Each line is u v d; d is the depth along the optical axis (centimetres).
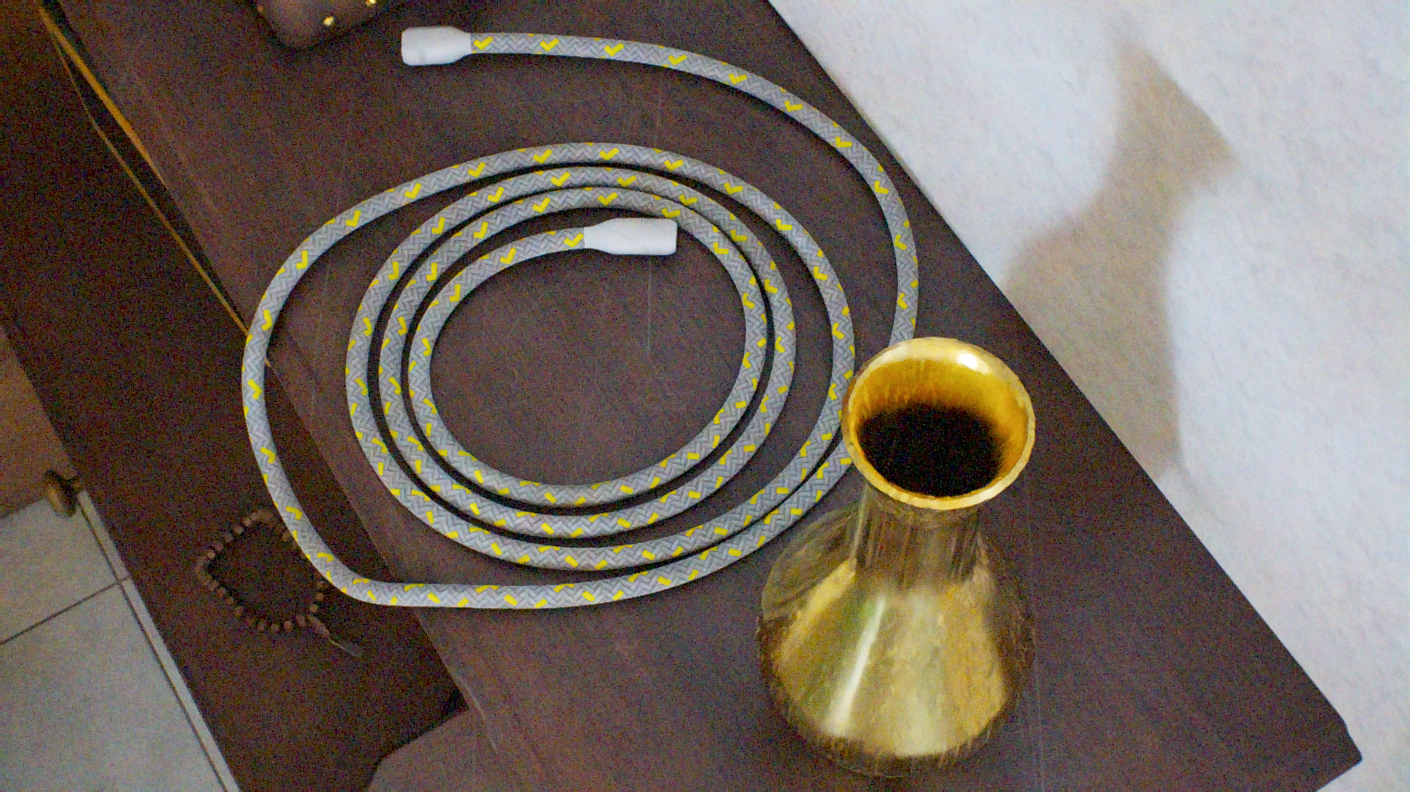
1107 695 54.1
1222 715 53.8
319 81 64.2
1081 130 50.9
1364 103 39.8
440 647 55.5
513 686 54.4
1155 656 54.7
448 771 95.9
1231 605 55.4
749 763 53.3
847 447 40.4
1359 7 38.5
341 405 58.6
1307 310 45.5
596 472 57.5
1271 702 54.0
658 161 61.9
